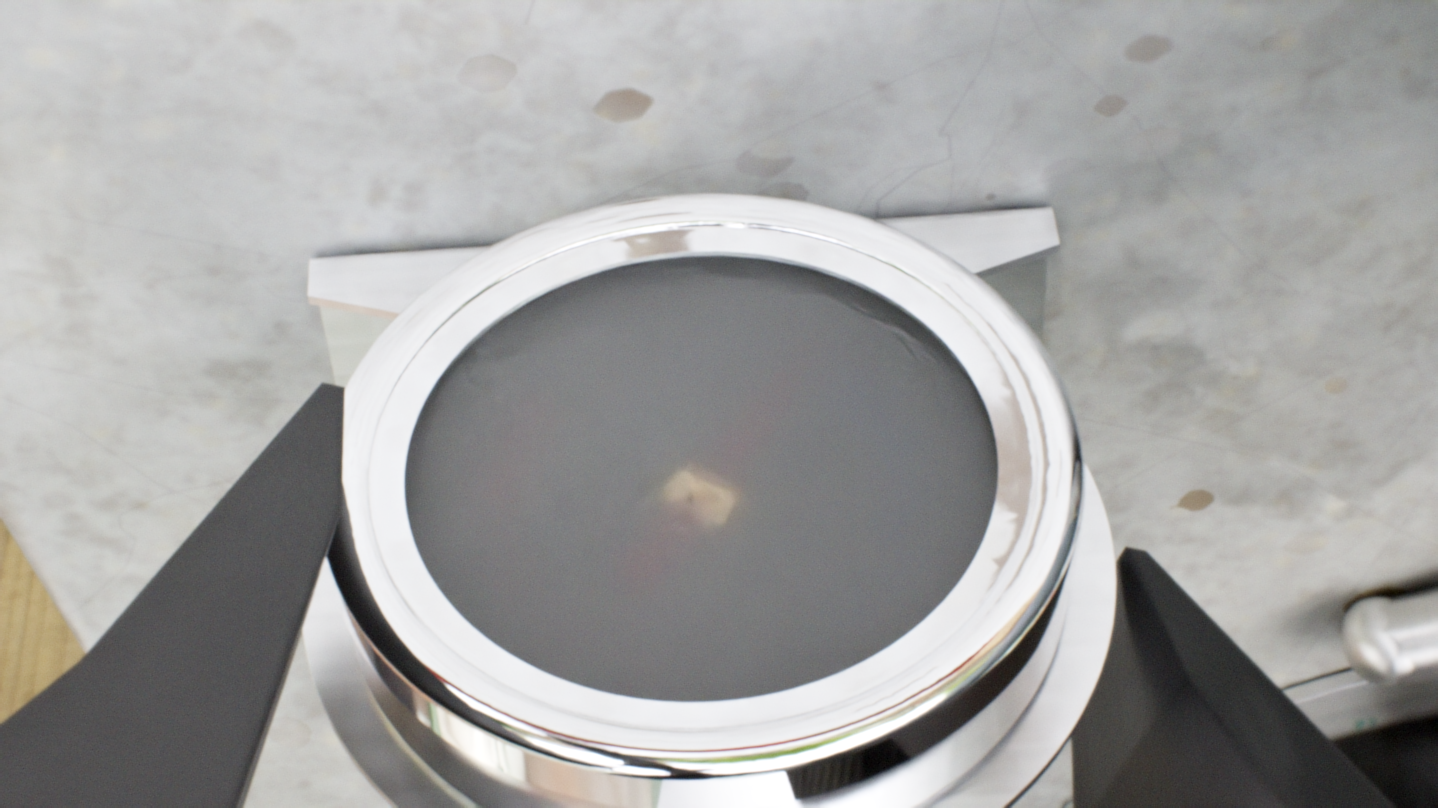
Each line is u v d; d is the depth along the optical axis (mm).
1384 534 243
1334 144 208
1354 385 228
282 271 212
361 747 179
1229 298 220
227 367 219
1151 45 199
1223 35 199
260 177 204
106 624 243
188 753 135
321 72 197
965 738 172
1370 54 201
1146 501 238
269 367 219
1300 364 226
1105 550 187
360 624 172
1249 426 231
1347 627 248
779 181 207
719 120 202
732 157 205
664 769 164
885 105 202
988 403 182
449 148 203
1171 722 174
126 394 221
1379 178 210
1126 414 229
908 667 168
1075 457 178
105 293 212
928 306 188
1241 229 214
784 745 164
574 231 194
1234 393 228
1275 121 205
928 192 209
